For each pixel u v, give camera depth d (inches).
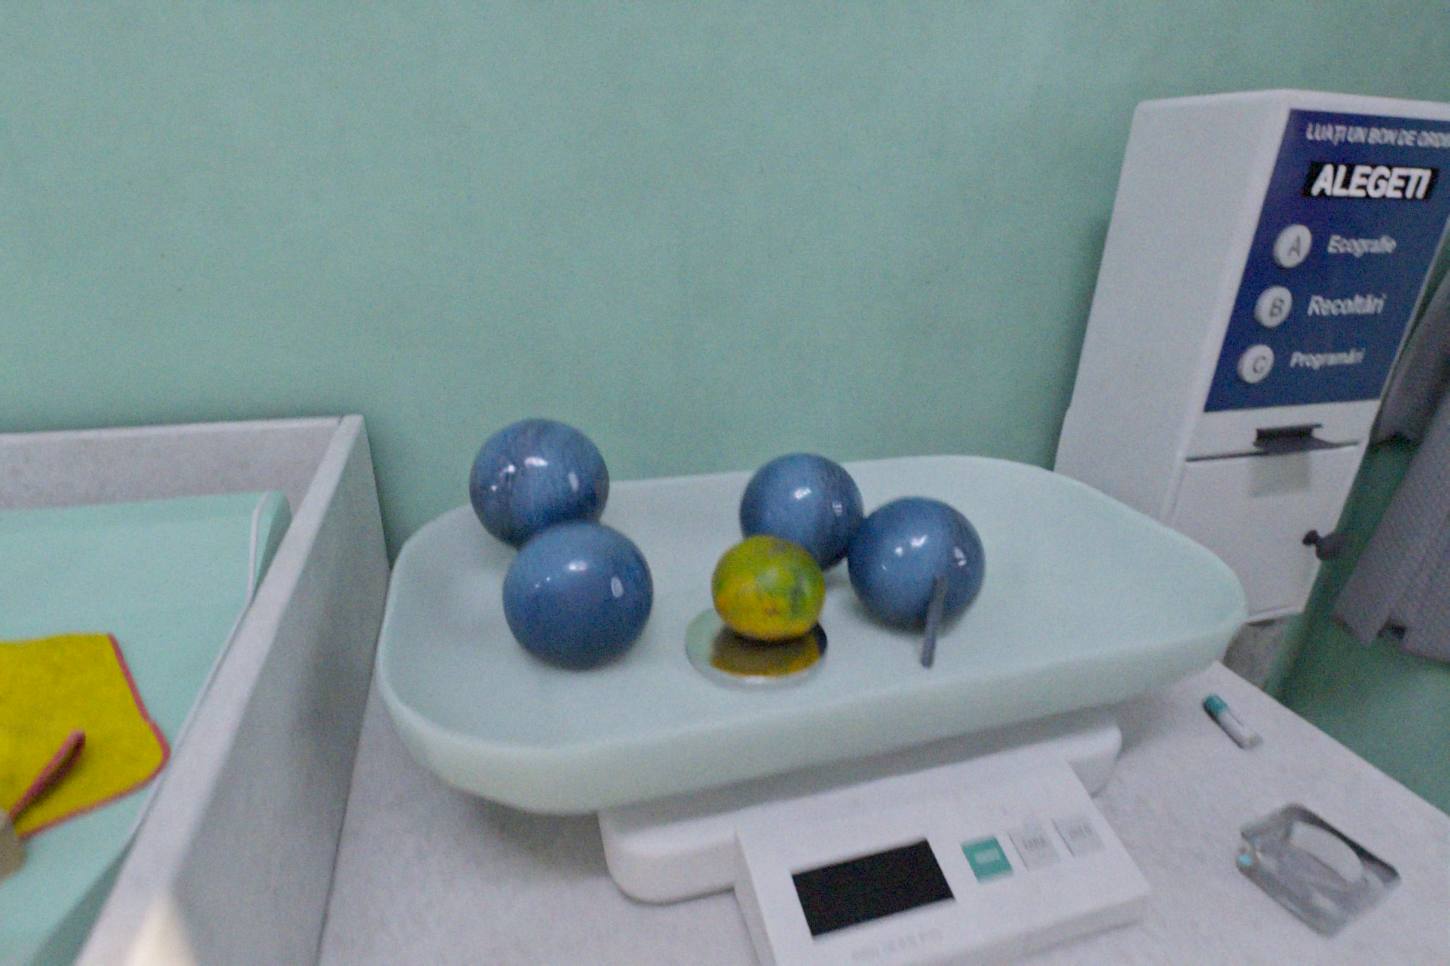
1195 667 18.31
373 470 28.70
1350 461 31.78
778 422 33.14
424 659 18.13
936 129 30.20
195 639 19.19
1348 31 34.18
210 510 22.29
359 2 23.18
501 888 16.86
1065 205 33.27
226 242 24.52
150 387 25.45
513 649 20.48
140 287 24.30
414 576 19.91
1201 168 26.74
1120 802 19.80
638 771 14.12
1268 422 29.44
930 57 29.04
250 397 26.48
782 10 26.85
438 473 29.49
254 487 26.51
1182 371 28.23
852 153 29.56
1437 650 40.77
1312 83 34.68
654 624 22.07
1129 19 30.85
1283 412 29.48
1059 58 30.60
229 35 22.56
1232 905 17.07
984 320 34.30
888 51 28.48
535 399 29.51
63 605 19.92
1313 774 20.98
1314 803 19.99
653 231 28.44
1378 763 47.92
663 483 25.13
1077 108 31.67
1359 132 25.24
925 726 16.15
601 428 30.81
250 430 25.77
